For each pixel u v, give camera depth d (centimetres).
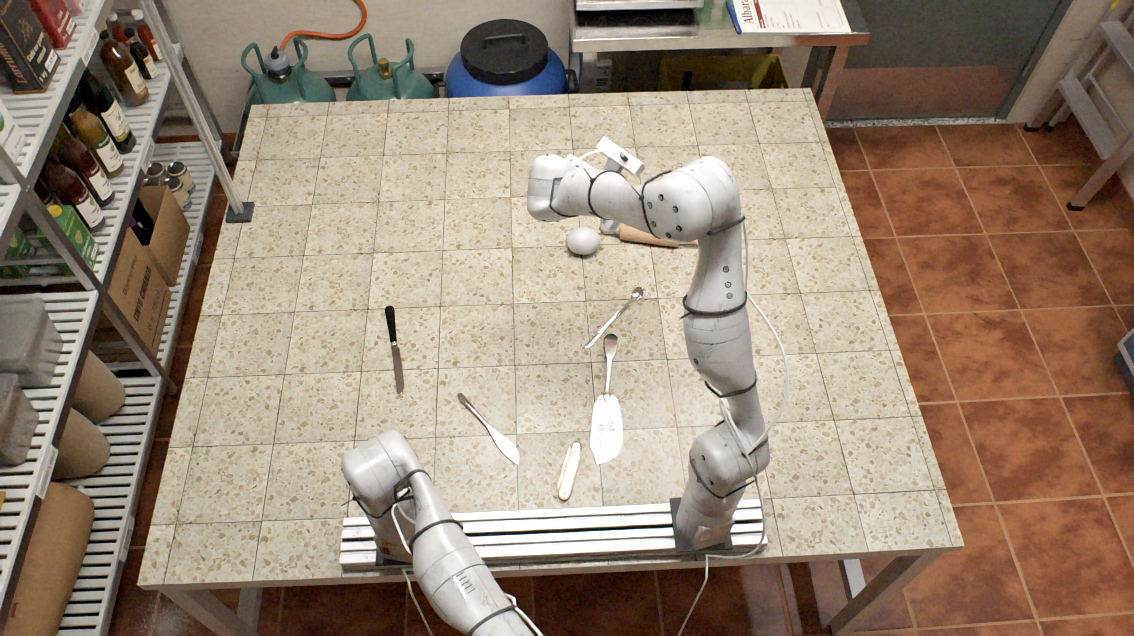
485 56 250.4
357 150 211.2
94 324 203.6
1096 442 243.8
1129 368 249.1
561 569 150.6
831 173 207.3
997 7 282.8
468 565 111.6
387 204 200.6
